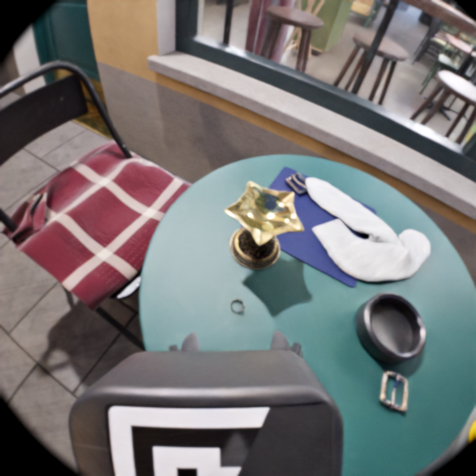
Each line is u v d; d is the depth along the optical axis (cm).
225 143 116.3
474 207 79.1
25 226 55.2
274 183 52.2
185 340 22.5
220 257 40.6
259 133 104.5
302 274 41.4
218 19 336.0
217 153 122.8
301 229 33.9
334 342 35.9
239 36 303.6
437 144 84.8
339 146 88.5
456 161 85.1
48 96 59.2
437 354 37.0
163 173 78.0
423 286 44.1
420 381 34.3
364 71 101.8
